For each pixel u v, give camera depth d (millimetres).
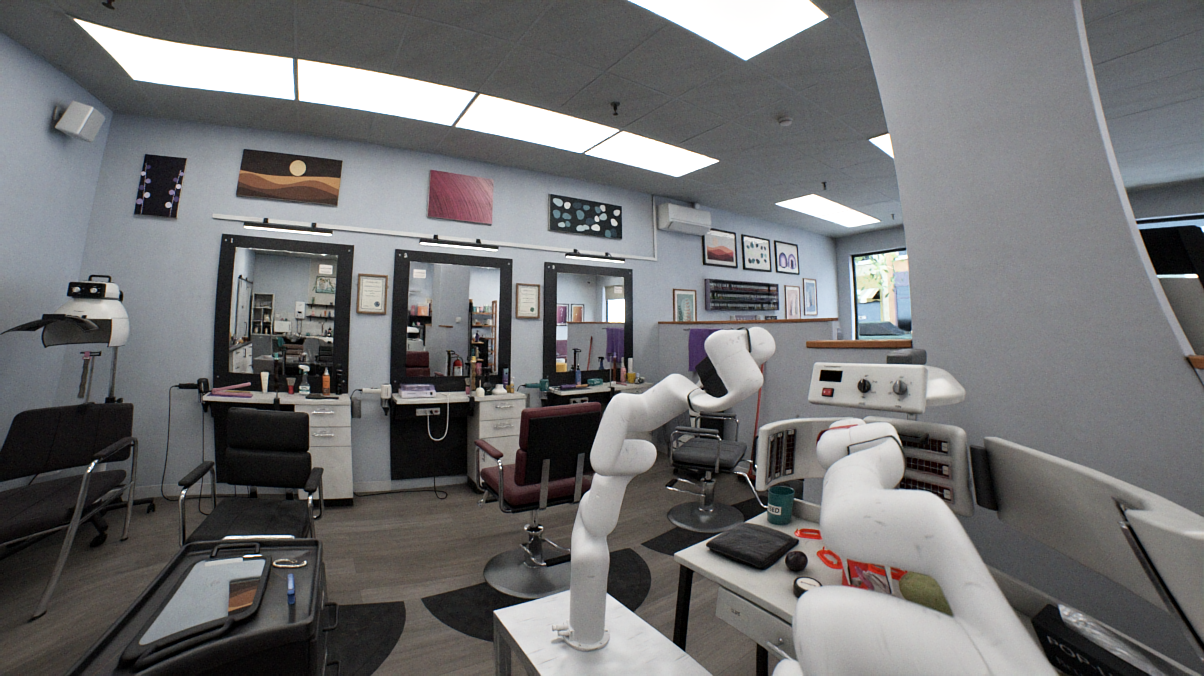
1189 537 574
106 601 1622
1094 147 945
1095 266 927
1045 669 283
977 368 1092
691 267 5298
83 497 1669
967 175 1153
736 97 2757
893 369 830
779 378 3476
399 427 3448
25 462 1861
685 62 2401
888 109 1403
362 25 2053
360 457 3282
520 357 4081
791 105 2779
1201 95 2402
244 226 2978
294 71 2405
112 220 2565
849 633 322
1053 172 988
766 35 2039
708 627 1610
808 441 1258
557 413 2041
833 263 7195
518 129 3400
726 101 2826
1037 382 983
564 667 823
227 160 3050
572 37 2223
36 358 2154
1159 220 4066
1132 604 903
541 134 3492
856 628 321
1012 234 1045
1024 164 1033
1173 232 1129
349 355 3366
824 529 412
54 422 1913
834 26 1873
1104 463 910
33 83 2004
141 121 2716
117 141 2622
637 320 4791
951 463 908
